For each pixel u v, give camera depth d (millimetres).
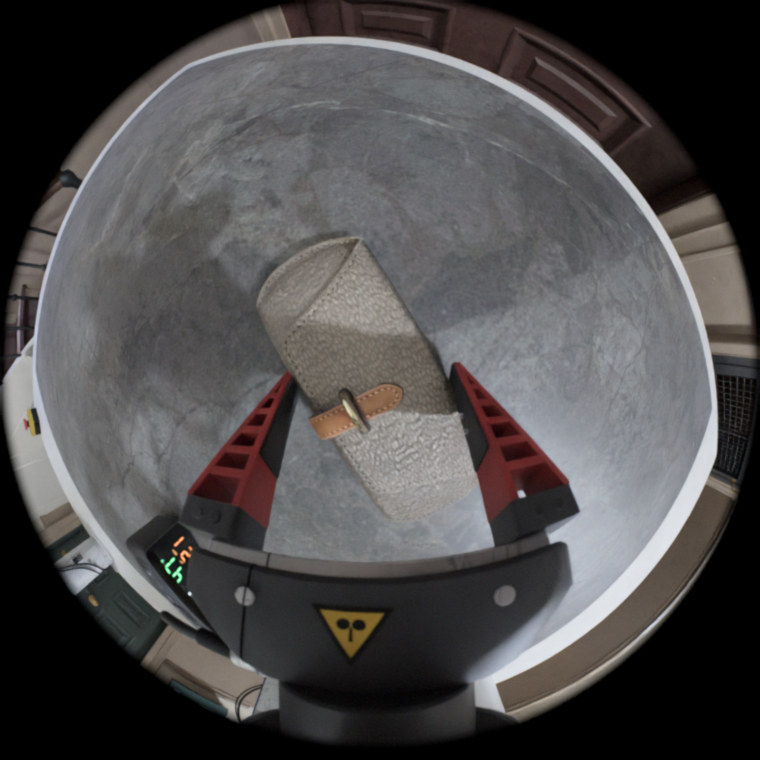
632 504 149
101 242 134
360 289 111
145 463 154
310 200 133
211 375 144
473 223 132
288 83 116
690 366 132
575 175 122
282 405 106
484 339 139
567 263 132
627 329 134
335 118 124
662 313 130
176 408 147
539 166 124
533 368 139
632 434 142
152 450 152
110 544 188
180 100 109
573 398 140
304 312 115
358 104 122
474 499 148
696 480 149
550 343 138
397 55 108
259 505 73
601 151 114
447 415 116
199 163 128
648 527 155
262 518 73
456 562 53
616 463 144
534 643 182
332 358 114
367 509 150
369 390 115
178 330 142
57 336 148
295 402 123
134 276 138
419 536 151
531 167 124
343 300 112
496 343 139
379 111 123
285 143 127
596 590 166
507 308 136
